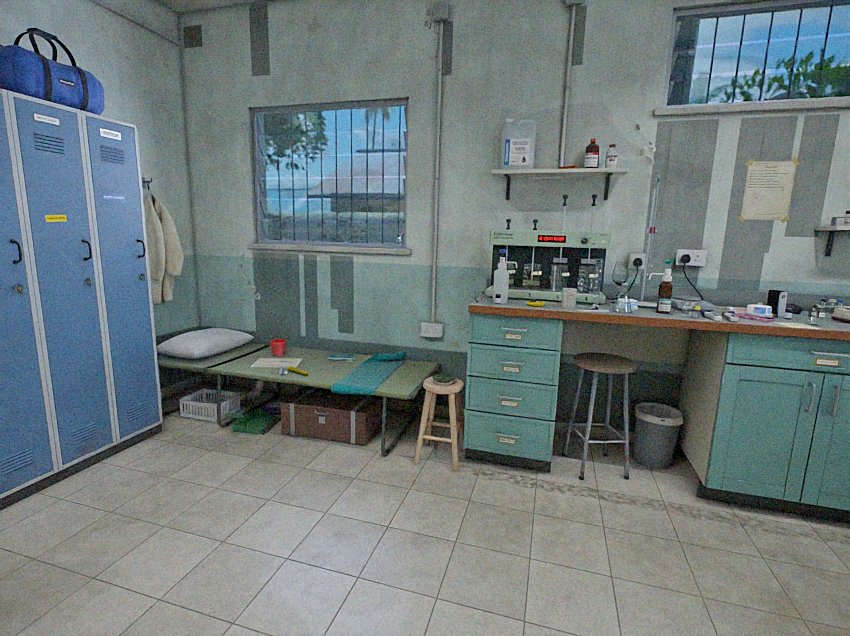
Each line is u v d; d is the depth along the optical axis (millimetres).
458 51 2618
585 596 1548
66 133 2061
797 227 2284
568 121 2510
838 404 1863
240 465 2352
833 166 2201
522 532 1875
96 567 1623
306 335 3247
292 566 1652
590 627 1425
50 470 2105
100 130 2209
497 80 2582
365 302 3065
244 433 2723
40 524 1848
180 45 3148
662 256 2486
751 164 2295
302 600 1501
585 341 2635
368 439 2640
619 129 2444
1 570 1598
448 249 2833
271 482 2200
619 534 1878
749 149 2288
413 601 1509
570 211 2586
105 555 1683
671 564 1712
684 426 2442
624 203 2497
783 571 1690
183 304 3349
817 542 1860
